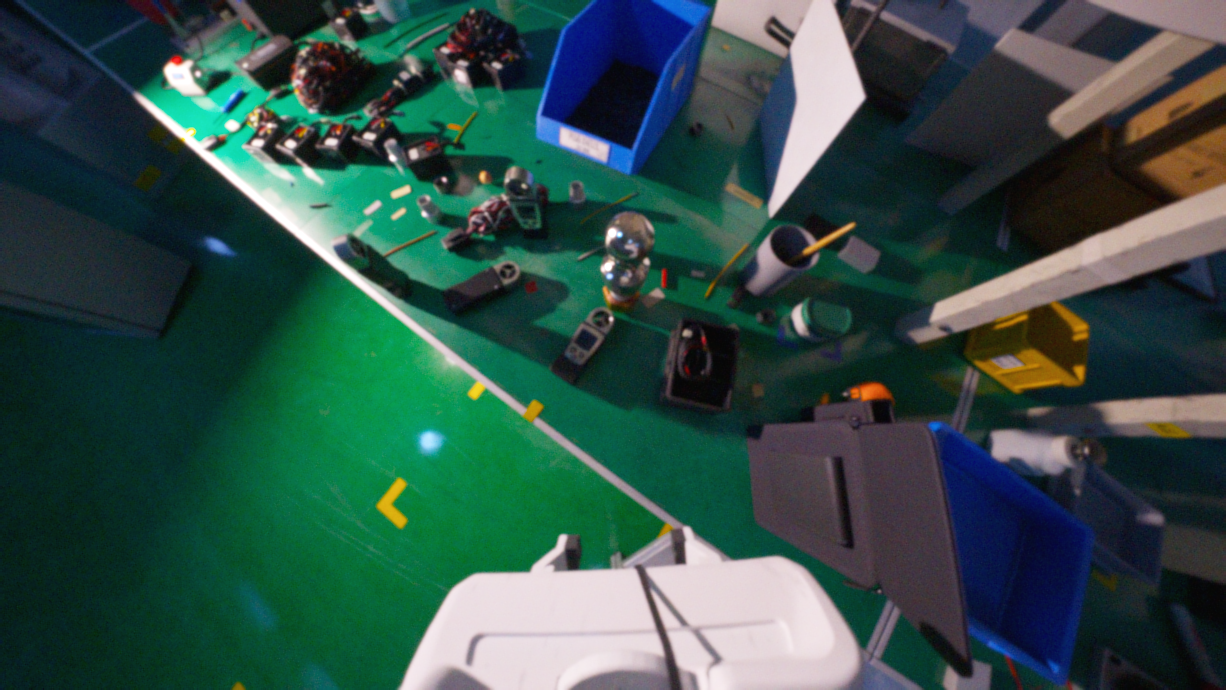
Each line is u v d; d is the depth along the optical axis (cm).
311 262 138.2
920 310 44.0
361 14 65.0
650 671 9.4
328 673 93.2
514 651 11.7
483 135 57.3
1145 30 106.9
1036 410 42.7
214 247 140.2
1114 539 37.3
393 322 130.4
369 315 131.1
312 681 92.2
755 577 14.0
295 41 66.7
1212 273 53.3
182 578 99.2
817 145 40.3
